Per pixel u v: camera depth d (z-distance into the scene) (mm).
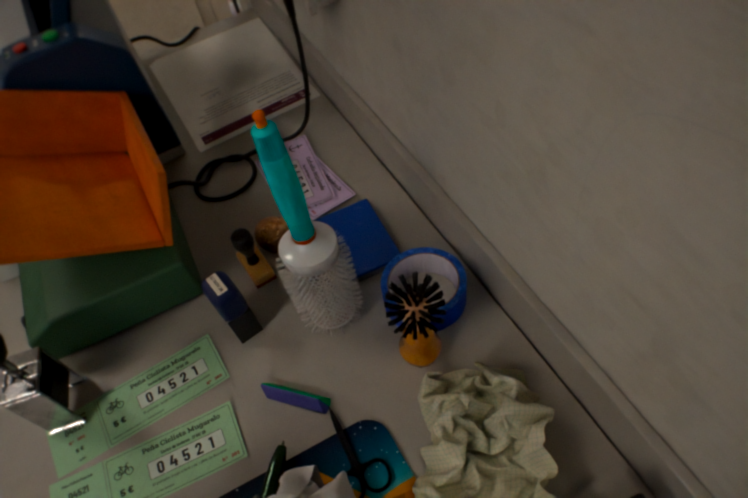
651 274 349
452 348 567
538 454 447
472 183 531
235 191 729
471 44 411
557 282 471
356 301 591
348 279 567
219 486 524
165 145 760
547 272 479
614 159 329
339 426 531
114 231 545
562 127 360
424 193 633
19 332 663
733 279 289
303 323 610
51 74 626
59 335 585
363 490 495
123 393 594
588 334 465
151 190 561
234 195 728
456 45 432
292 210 447
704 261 301
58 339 589
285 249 499
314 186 711
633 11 264
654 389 411
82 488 543
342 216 665
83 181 619
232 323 571
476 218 564
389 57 566
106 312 590
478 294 597
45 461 565
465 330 576
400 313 470
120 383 603
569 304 470
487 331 571
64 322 574
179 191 756
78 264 603
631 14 266
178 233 645
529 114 387
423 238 649
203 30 976
